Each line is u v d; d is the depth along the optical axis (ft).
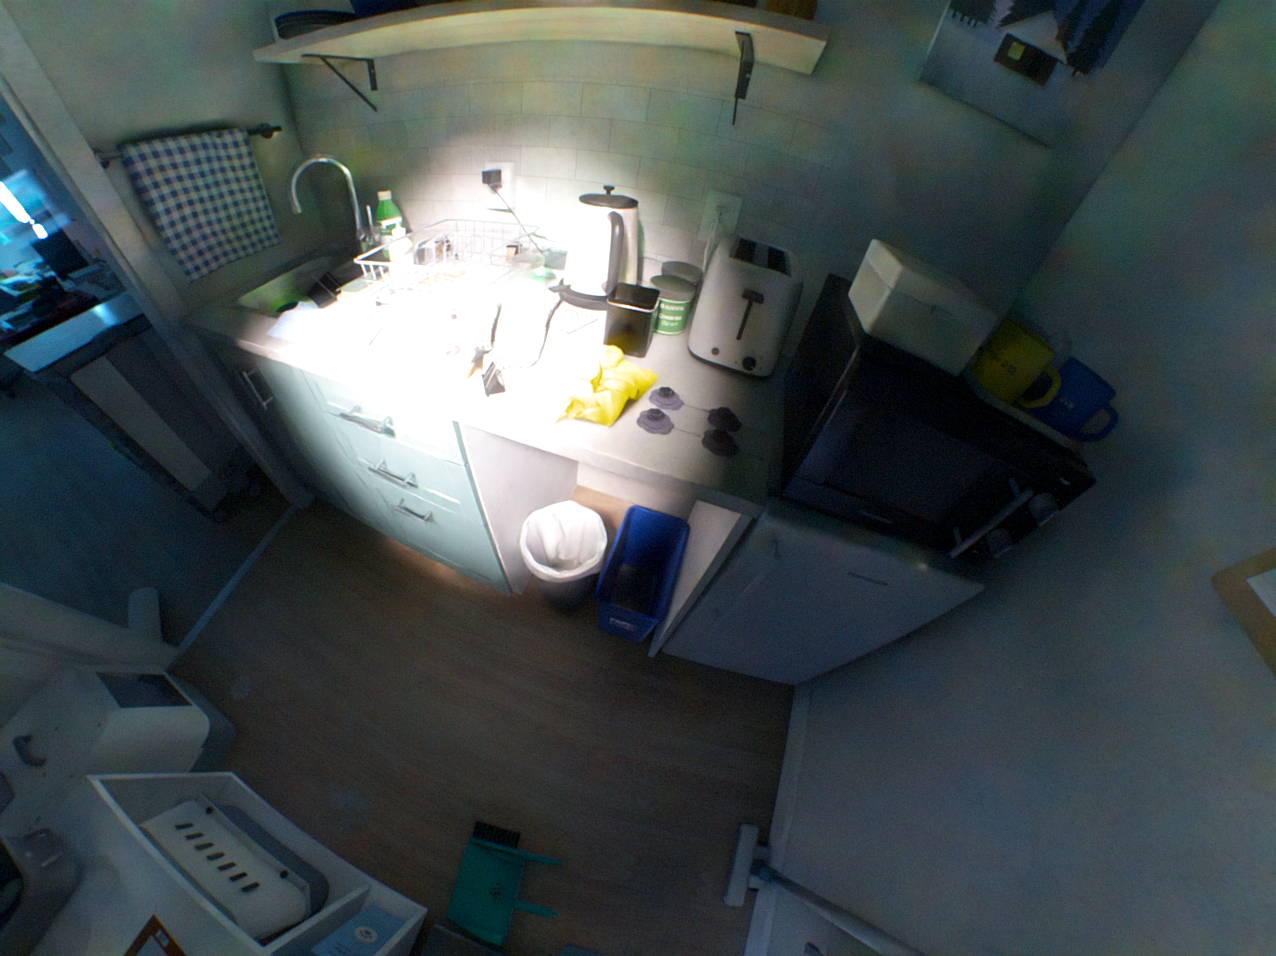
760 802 2.884
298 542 3.810
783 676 3.433
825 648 2.687
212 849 1.288
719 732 3.353
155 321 1.856
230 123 1.686
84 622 1.612
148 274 1.606
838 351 1.459
